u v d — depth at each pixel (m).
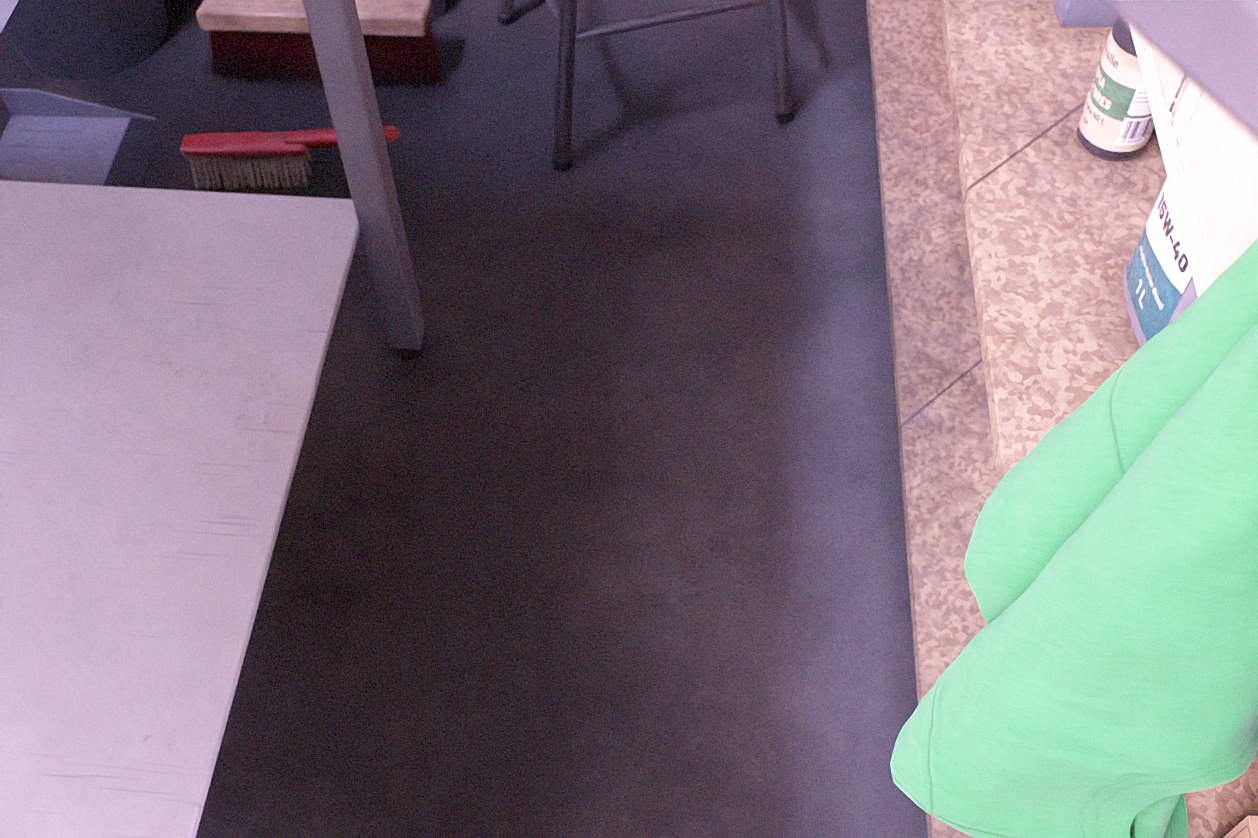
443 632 1.358
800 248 1.661
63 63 1.825
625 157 1.758
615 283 1.630
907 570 1.395
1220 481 0.426
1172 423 0.448
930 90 1.651
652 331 1.586
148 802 1.024
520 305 1.611
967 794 0.617
